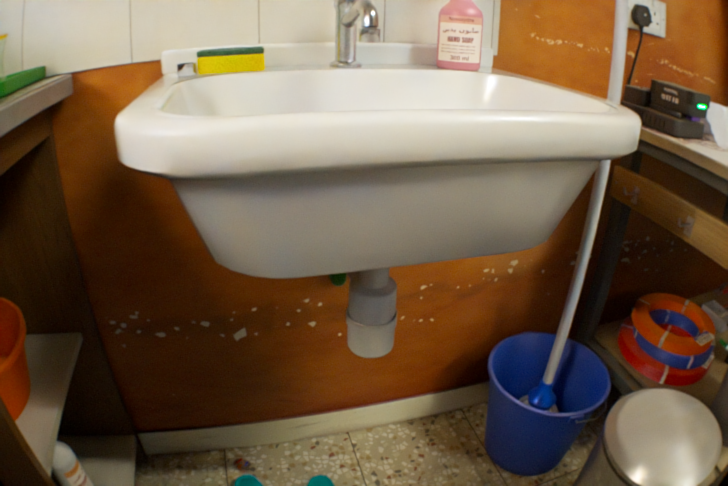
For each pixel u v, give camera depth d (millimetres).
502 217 461
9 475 405
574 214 1001
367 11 533
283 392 1002
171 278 822
